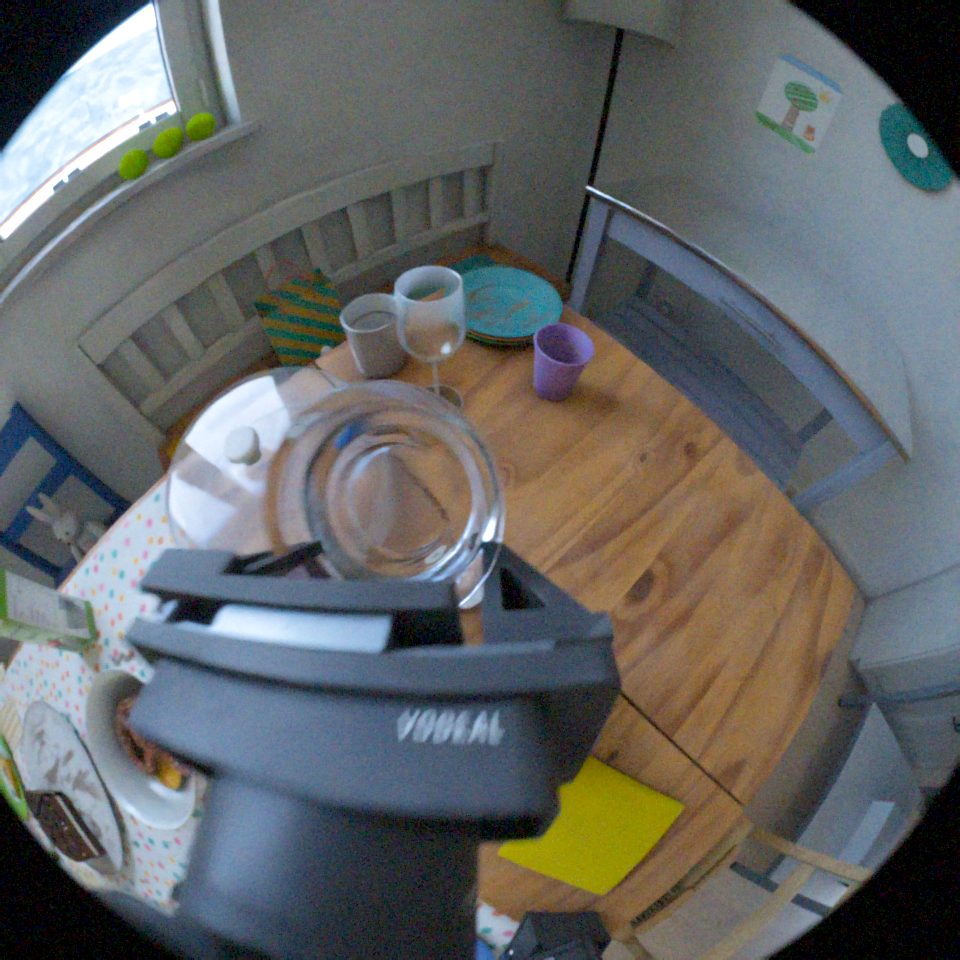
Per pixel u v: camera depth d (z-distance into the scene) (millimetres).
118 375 607
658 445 477
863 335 452
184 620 74
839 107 253
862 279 570
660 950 389
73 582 342
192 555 79
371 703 50
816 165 464
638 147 888
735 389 946
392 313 484
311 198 649
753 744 291
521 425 483
